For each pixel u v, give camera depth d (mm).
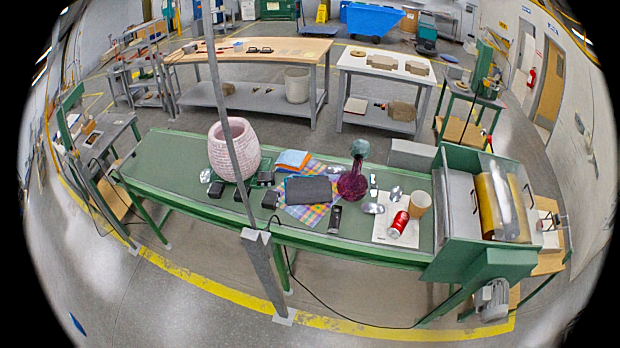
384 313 1603
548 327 877
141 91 4214
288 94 3086
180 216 2171
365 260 1123
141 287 1602
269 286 1121
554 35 1753
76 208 2065
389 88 3940
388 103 3197
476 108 3691
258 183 1286
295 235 1111
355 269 1870
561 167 2385
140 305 1476
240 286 1745
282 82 4023
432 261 966
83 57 6346
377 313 1607
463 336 1367
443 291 1683
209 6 378
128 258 1776
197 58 2684
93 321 1058
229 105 3151
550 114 3260
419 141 2979
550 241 960
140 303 1490
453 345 1329
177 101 3322
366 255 1123
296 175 1340
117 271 1649
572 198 1915
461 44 6857
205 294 1666
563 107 2235
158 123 3291
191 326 1454
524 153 2905
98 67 7208
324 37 5959
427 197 1130
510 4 3405
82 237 1794
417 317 1555
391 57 2504
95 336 854
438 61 5174
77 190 2285
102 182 2164
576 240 1484
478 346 1256
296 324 1556
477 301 792
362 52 2678
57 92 7193
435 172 1335
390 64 2347
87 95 4885
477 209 1008
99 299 1343
